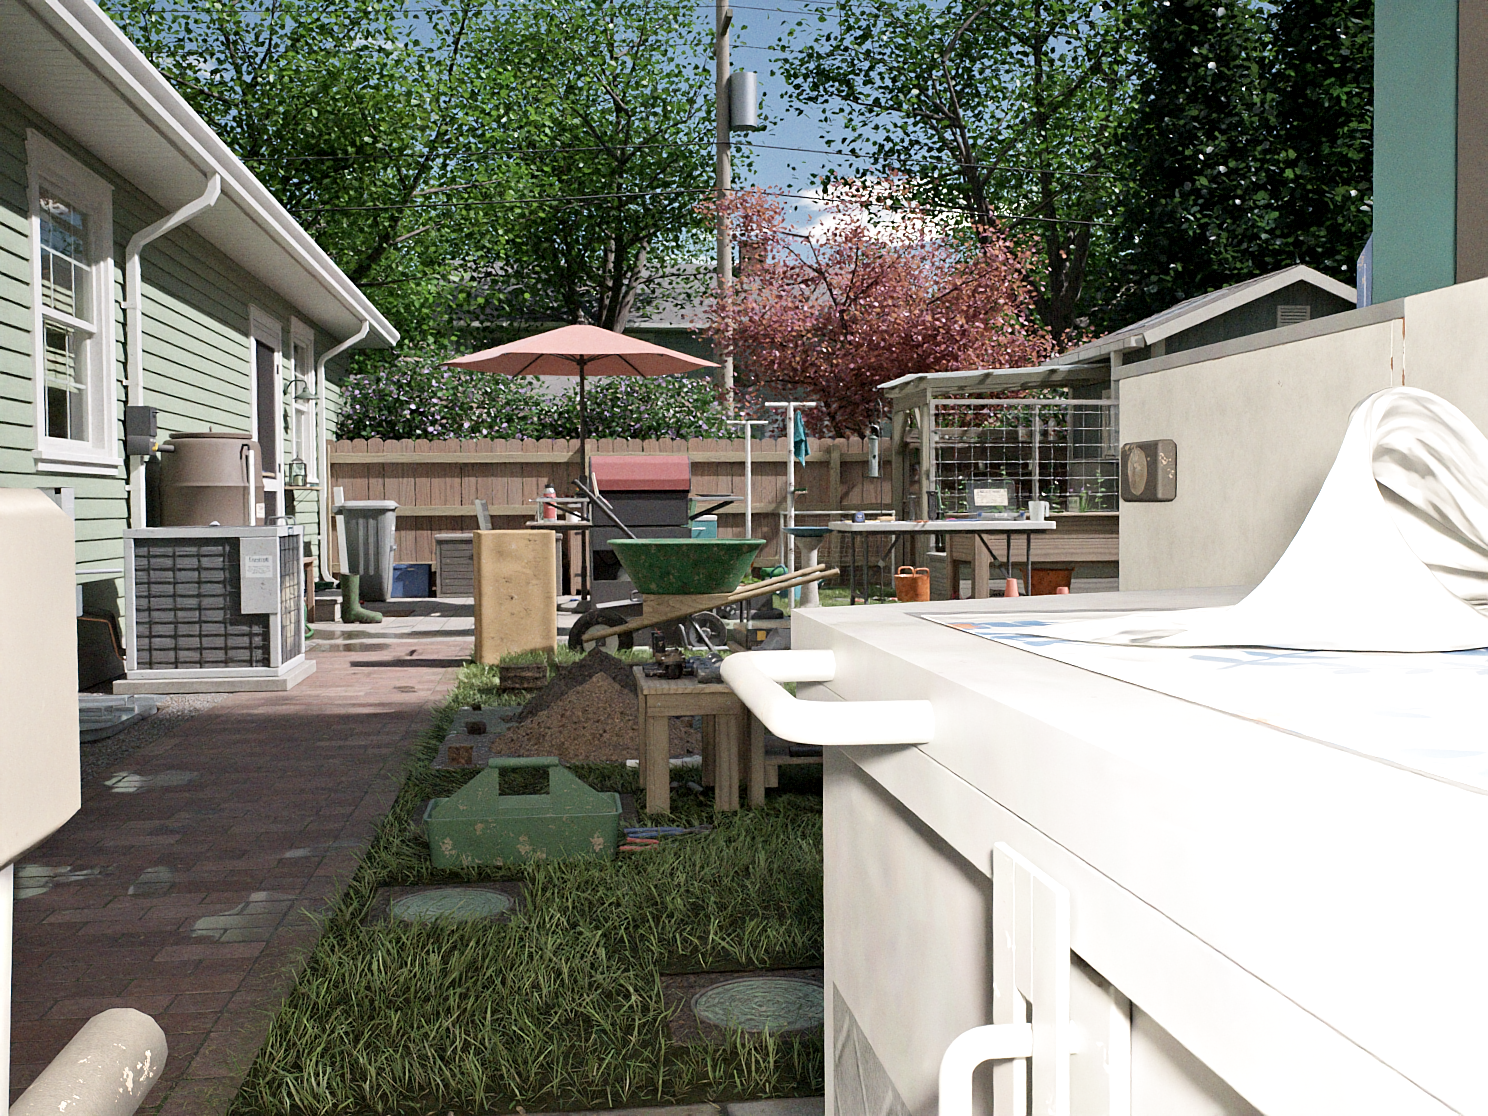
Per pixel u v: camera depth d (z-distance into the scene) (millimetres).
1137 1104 245
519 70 33100
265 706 6252
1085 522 9135
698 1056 2249
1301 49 23819
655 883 3173
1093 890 236
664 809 3914
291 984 2612
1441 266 1028
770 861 3487
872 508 14583
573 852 3477
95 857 3577
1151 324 13159
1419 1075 147
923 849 387
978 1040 259
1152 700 286
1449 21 1015
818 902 3111
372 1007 2493
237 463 7970
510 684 6418
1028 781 268
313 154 28192
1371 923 156
